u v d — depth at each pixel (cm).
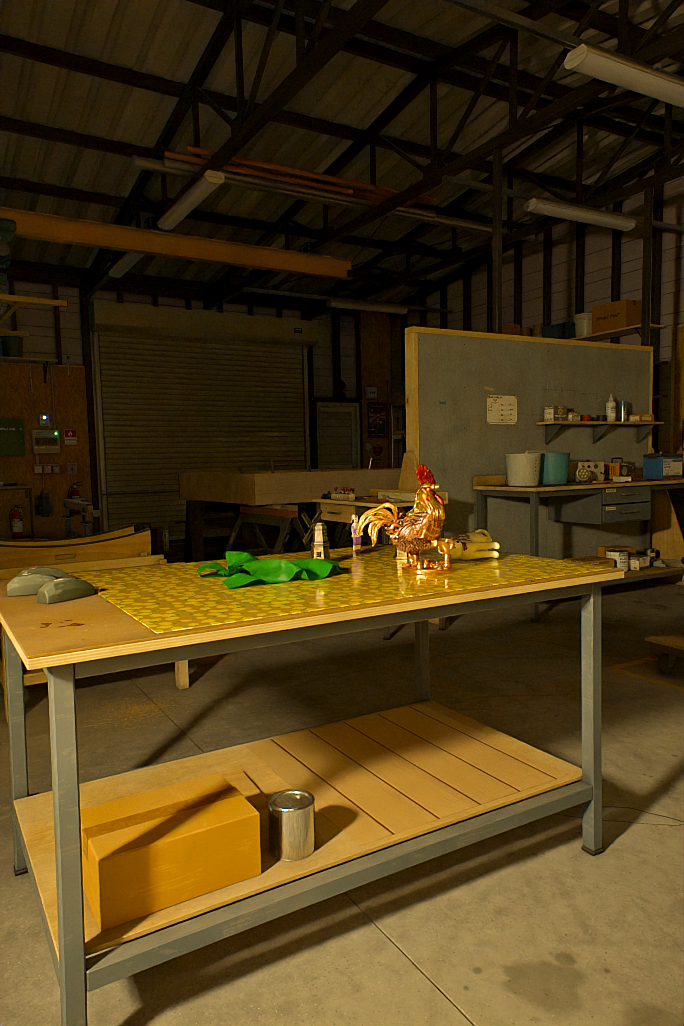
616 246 817.2
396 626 476.4
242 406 1076.6
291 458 1121.8
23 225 625.4
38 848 172.4
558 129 679.2
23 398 927.3
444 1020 145.3
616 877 192.0
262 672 380.0
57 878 130.8
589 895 184.4
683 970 158.4
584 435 576.9
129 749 282.9
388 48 566.5
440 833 176.4
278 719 310.9
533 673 368.5
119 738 294.4
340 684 356.8
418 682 268.2
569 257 884.8
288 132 668.8
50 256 893.4
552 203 616.7
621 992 152.2
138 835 149.1
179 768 214.0
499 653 406.6
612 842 208.9
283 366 1106.0
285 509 634.1
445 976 157.1
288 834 163.2
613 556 541.6
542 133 715.9
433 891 186.8
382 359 1200.0
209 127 662.4
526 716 308.5
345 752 222.1
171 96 605.2
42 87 581.2
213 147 683.0
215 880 153.1
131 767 266.3
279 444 1110.1
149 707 330.4
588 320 823.0
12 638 138.8
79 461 965.8
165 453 1020.5
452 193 816.7
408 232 885.8
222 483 699.1
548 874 193.6
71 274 927.2
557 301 904.4
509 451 537.2
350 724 245.2
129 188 745.4
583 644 199.8
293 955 164.5
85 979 132.8
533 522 473.8
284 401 1109.5
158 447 1015.8
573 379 567.0
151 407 1006.9
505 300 982.0
